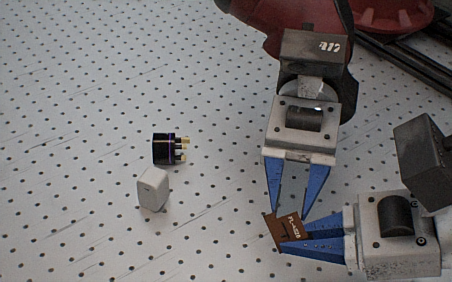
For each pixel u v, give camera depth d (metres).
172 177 0.700
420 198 0.413
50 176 0.693
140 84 0.851
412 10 0.954
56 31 0.962
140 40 0.950
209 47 0.942
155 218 0.647
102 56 0.907
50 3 1.039
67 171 0.701
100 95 0.826
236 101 0.828
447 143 0.424
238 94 0.842
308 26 0.548
